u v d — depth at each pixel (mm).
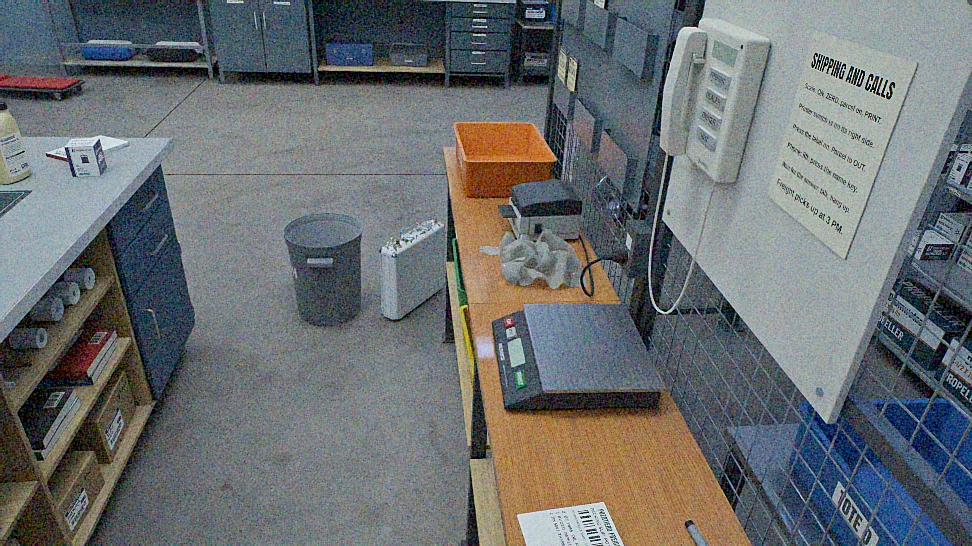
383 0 6979
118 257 2065
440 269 3247
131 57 6796
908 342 2807
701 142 1115
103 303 2109
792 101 919
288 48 6454
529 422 1223
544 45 7105
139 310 2201
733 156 1049
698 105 1124
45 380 1940
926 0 681
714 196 1156
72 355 1991
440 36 7229
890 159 735
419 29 7167
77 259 2022
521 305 1574
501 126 2417
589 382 1239
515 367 1314
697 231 1226
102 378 1996
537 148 2318
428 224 3116
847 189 804
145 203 2267
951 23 650
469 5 6440
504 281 1670
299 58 6513
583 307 1468
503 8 6490
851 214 797
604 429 1215
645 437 1202
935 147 672
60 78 6050
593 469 1128
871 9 761
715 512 1060
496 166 2072
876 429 789
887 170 740
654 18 1444
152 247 2322
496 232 1913
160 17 6823
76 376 1942
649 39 1421
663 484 1106
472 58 6701
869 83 763
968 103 645
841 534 1059
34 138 2366
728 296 1112
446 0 6379
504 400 1249
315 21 7009
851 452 1228
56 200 1922
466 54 6675
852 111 792
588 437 1195
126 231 2109
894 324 2884
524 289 1640
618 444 1183
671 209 1345
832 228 833
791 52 919
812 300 881
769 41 962
